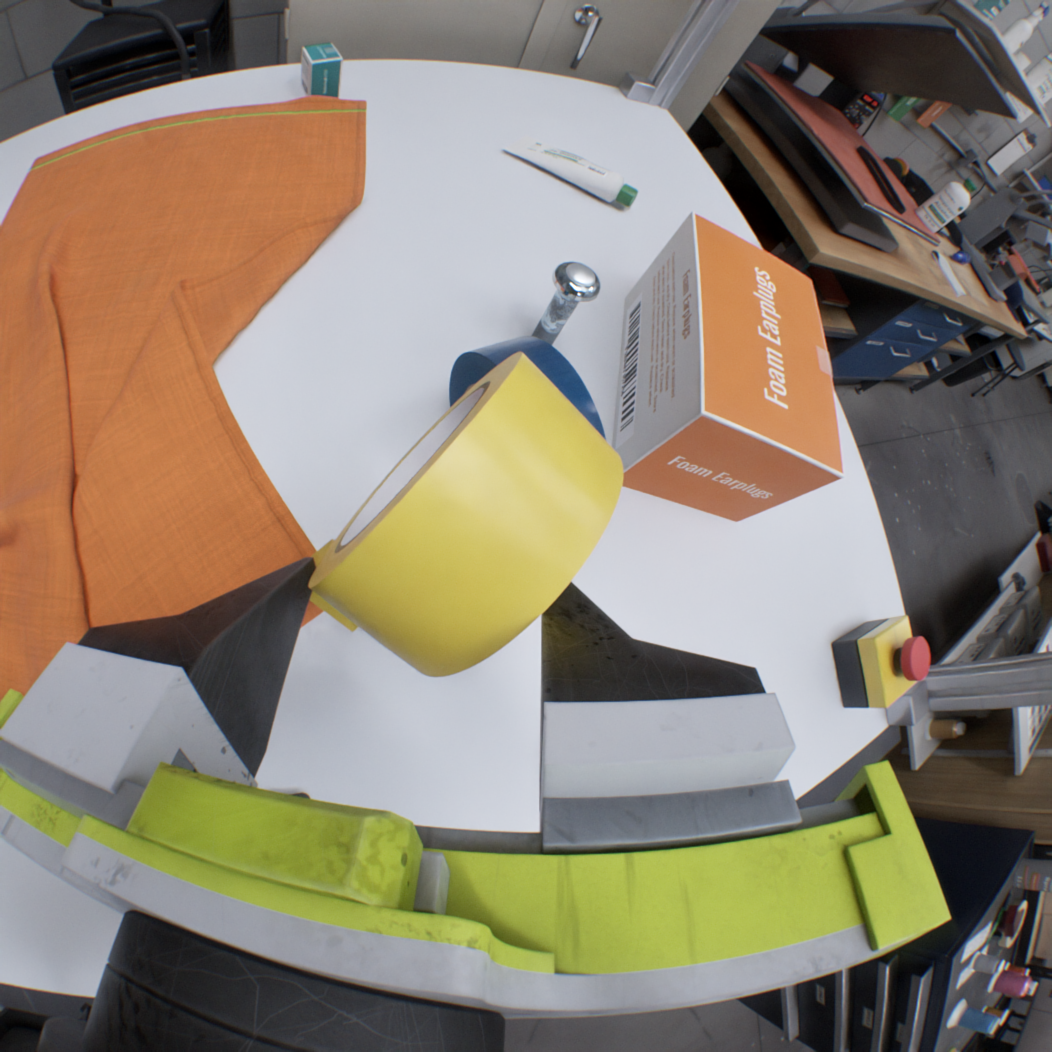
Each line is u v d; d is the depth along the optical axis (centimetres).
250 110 37.1
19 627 21.2
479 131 44.7
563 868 5.8
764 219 134.4
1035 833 53.4
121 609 24.7
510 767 29.9
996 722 96.3
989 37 45.6
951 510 208.9
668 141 55.5
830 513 44.3
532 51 54.2
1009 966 43.0
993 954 43.0
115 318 28.4
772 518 41.5
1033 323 184.6
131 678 7.0
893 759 113.1
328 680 28.1
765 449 28.0
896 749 117.8
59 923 16.3
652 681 7.8
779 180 80.8
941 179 137.6
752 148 82.2
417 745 28.6
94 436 26.3
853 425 191.0
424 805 27.7
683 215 50.2
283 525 29.4
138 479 26.4
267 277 31.5
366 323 34.7
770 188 80.9
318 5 37.3
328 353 33.2
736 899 5.1
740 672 7.8
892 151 124.8
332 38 43.6
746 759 6.2
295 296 33.5
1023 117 84.1
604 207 46.1
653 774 6.4
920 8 56.2
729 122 83.7
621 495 37.2
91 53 30.1
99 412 26.8
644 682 7.8
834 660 40.1
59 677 6.6
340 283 34.9
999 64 60.7
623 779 6.4
